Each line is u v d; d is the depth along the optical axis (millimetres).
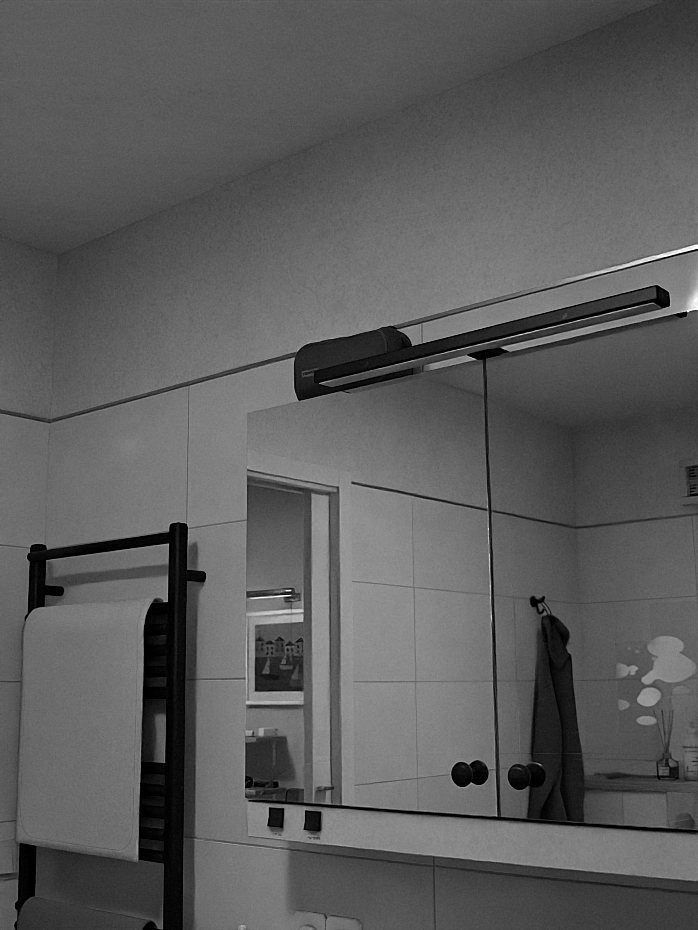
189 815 2142
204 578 2202
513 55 1873
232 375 2238
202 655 2181
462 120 1950
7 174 2284
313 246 2146
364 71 1920
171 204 2442
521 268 1826
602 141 1758
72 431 2566
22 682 2357
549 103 1835
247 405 2197
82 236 2607
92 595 2433
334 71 1919
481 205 1897
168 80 1939
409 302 1970
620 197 1723
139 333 2461
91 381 2552
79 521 2501
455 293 1907
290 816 1785
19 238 2611
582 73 1801
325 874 1906
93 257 2618
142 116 2062
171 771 2076
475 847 1557
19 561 2519
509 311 1825
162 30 1789
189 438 2296
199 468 2263
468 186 1921
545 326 1542
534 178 1834
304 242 2164
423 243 1969
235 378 2231
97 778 2153
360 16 1759
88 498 2491
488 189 1892
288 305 2168
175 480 2306
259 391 2180
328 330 2089
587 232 1753
